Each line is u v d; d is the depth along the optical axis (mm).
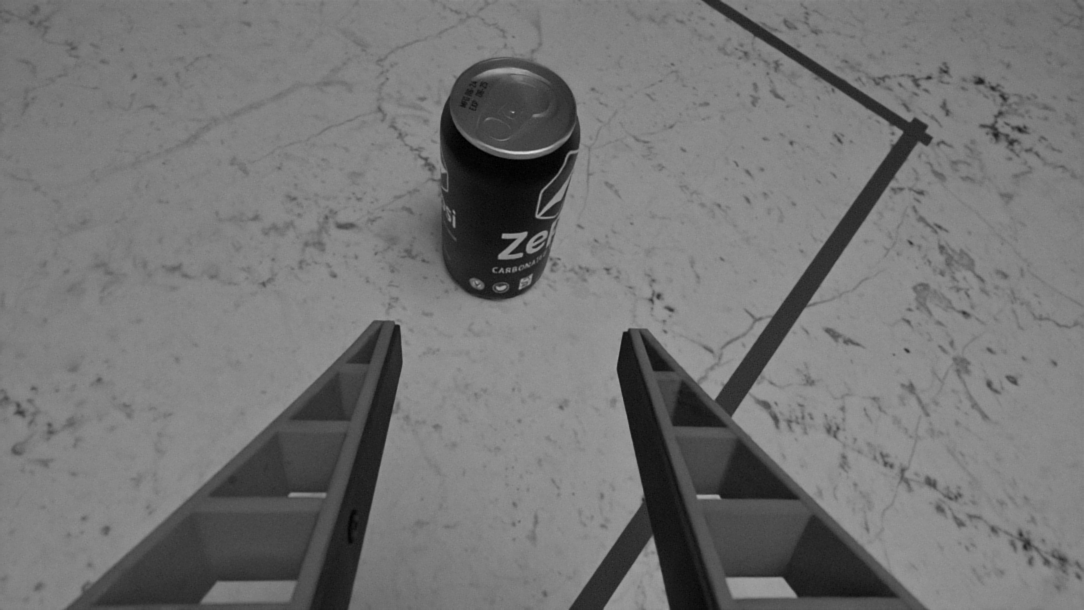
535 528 288
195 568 79
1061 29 528
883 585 75
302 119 372
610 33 446
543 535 287
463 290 337
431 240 348
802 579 87
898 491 323
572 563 284
